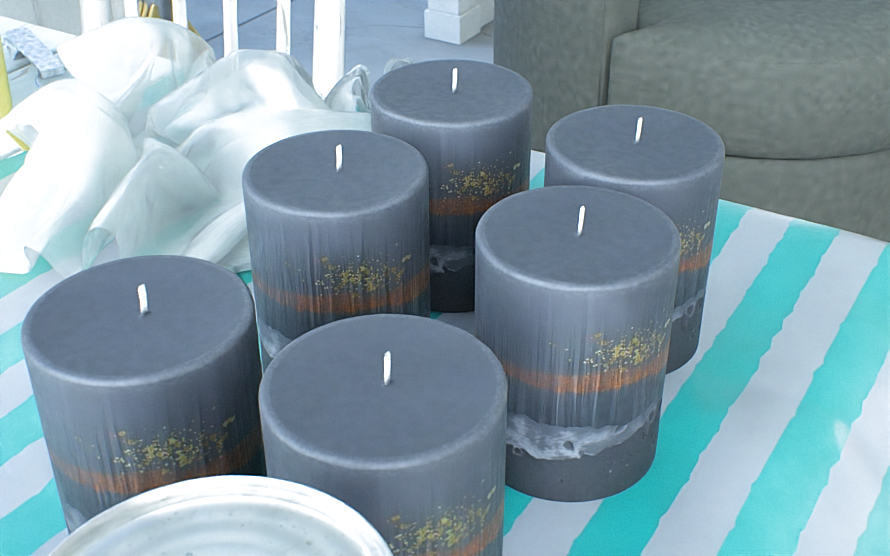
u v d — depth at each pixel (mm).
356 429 336
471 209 530
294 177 468
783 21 1686
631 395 429
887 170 1776
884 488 489
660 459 472
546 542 433
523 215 440
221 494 297
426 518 335
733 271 588
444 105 527
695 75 1659
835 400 502
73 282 399
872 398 513
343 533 286
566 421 428
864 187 1772
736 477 458
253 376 389
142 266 409
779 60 1632
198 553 281
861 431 498
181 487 297
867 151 1718
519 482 452
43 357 363
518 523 442
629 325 409
